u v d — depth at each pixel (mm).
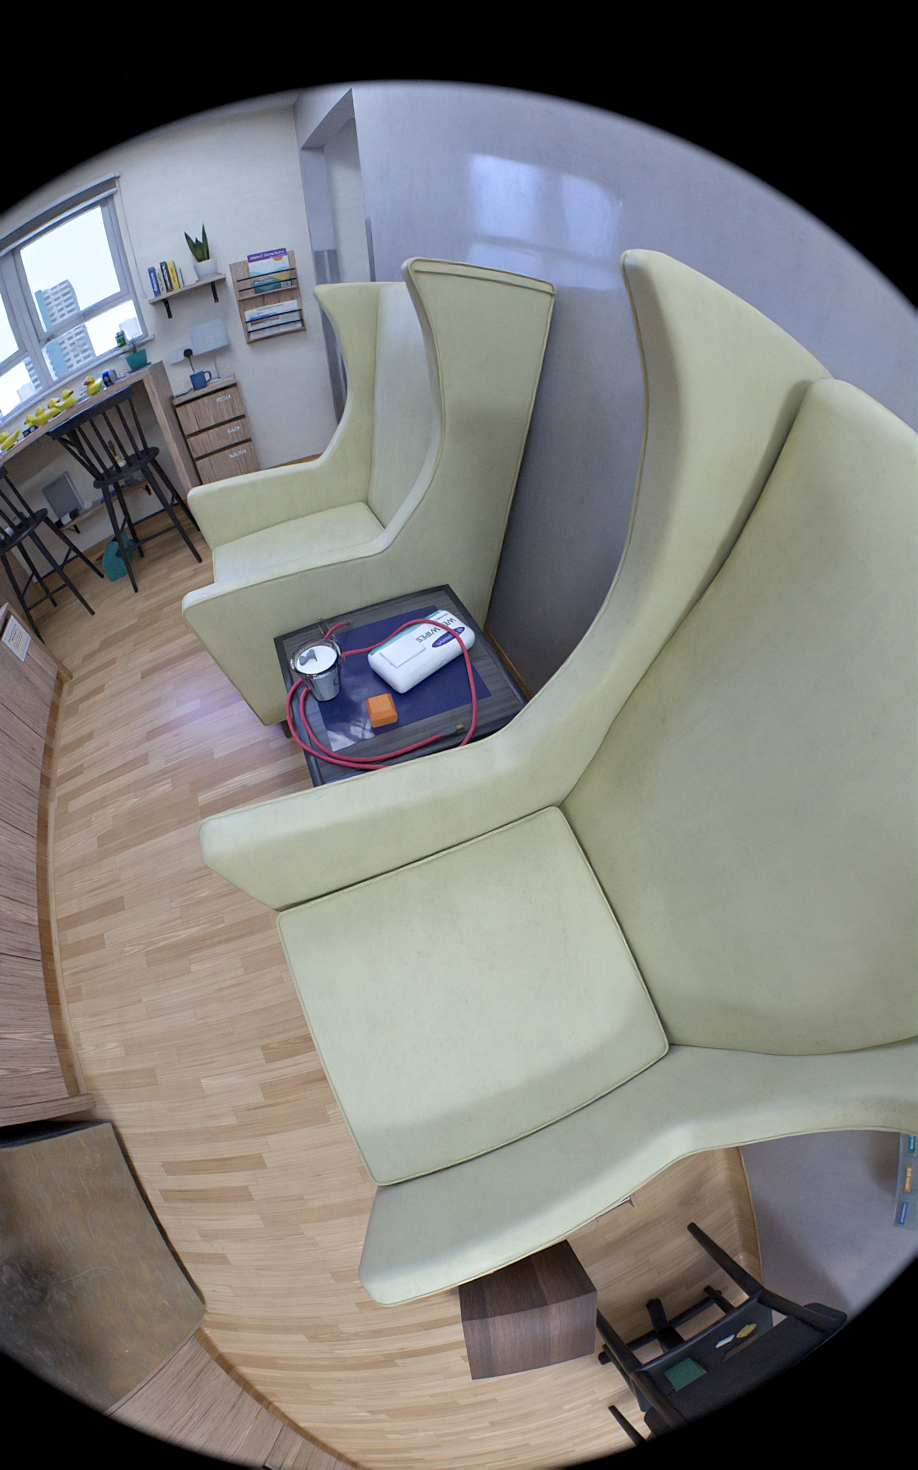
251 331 1248
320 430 2011
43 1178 407
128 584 1851
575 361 447
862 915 216
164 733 1371
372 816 551
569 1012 562
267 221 642
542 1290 403
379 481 1045
